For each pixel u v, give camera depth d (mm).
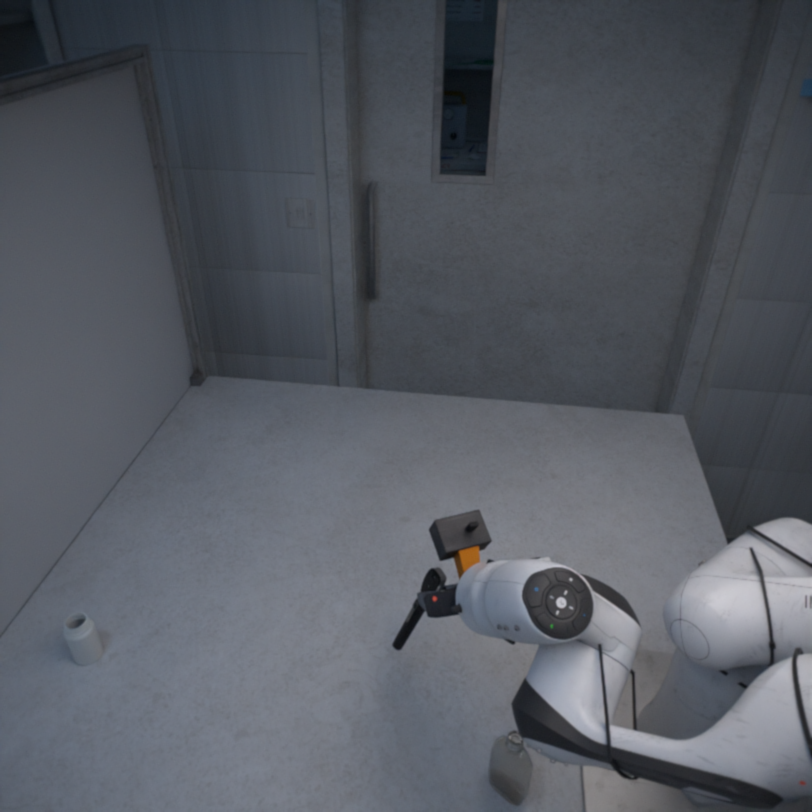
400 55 1836
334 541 1366
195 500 1465
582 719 670
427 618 1210
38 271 1192
